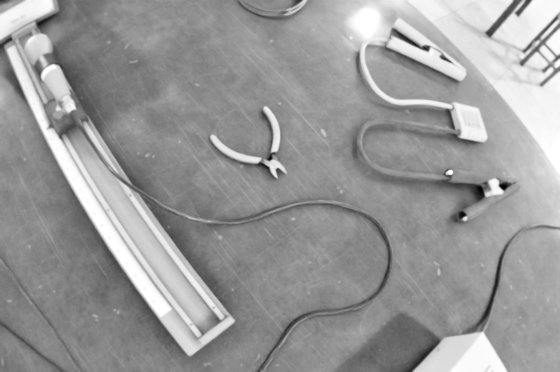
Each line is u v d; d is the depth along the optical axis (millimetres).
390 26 785
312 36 710
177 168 544
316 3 756
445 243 598
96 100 556
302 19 724
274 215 550
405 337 521
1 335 392
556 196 722
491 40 2459
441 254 588
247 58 651
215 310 453
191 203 530
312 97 648
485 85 794
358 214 581
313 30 717
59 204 483
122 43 609
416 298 549
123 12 638
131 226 475
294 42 692
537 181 720
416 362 509
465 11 2527
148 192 521
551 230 678
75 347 417
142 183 524
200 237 514
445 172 645
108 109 555
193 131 573
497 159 707
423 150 661
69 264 457
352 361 492
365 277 544
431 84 739
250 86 628
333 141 622
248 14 697
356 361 493
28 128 511
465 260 595
